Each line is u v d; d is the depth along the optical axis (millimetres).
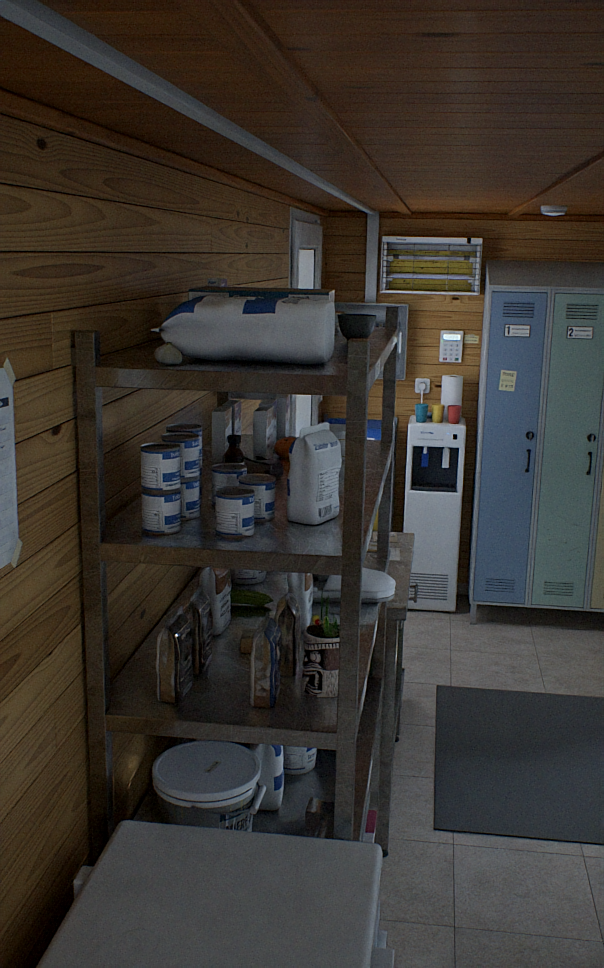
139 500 2117
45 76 1299
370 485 2299
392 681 3075
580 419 4940
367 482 2328
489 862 3208
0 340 1454
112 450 1990
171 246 2338
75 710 1850
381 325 5330
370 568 2797
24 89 1411
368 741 2602
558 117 1574
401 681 3942
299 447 1937
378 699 2848
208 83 1326
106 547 1809
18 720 1589
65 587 1767
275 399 2699
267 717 1891
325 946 1551
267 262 3619
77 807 1888
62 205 1663
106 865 1742
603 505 5024
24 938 1660
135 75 1184
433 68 1185
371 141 1973
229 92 1403
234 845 1808
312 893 1678
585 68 1164
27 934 1673
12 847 1592
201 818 1992
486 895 3042
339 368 1782
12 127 1459
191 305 1816
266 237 3573
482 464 5054
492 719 4181
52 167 1613
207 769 2063
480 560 5171
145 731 1886
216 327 1809
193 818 1993
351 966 1508
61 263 1672
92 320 1835
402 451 5576
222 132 1736
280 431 2743
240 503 1843
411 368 5463
